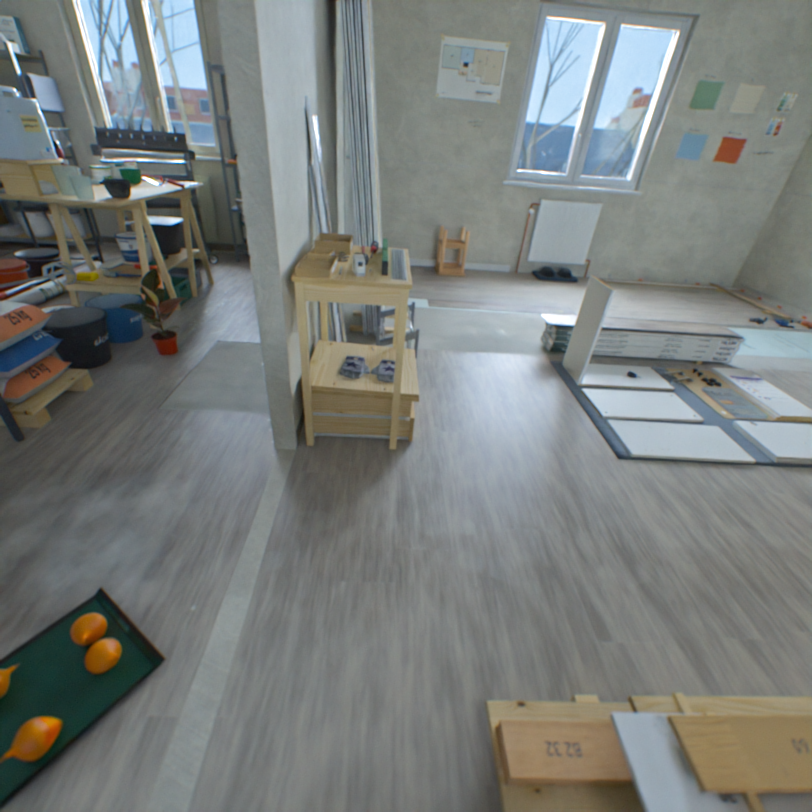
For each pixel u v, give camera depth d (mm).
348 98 2064
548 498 1636
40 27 3438
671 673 1107
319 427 1844
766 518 1628
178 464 1649
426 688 1035
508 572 1336
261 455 1730
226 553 1321
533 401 2264
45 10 3381
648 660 1132
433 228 4363
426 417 2058
